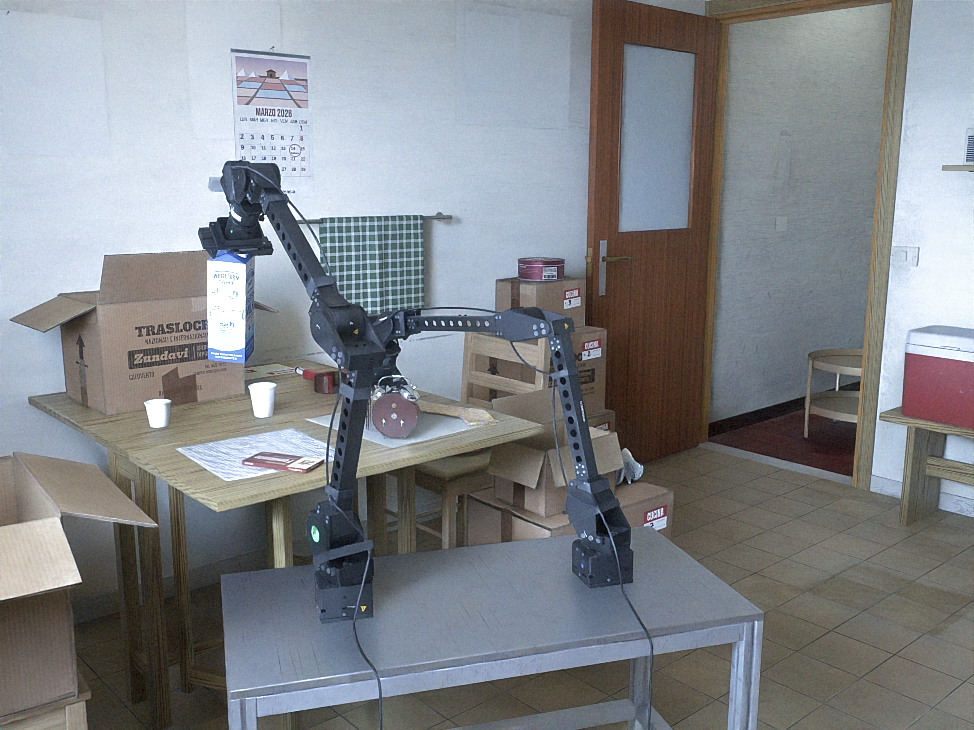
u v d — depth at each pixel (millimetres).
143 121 2868
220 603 3103
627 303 4330
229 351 2079
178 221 2987
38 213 2711
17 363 2734
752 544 3616
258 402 2474
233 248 1953
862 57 5581
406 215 3489
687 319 4677
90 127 2770
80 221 2791
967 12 3689
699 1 4516
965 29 3702
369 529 2976
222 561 3259
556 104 3997
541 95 3932
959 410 3582
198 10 2929
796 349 5581
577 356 3759
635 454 4542
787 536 3698
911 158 3921
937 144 3836
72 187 2762
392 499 3728
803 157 5321
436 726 2413
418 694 2562
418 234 3529
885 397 4136
